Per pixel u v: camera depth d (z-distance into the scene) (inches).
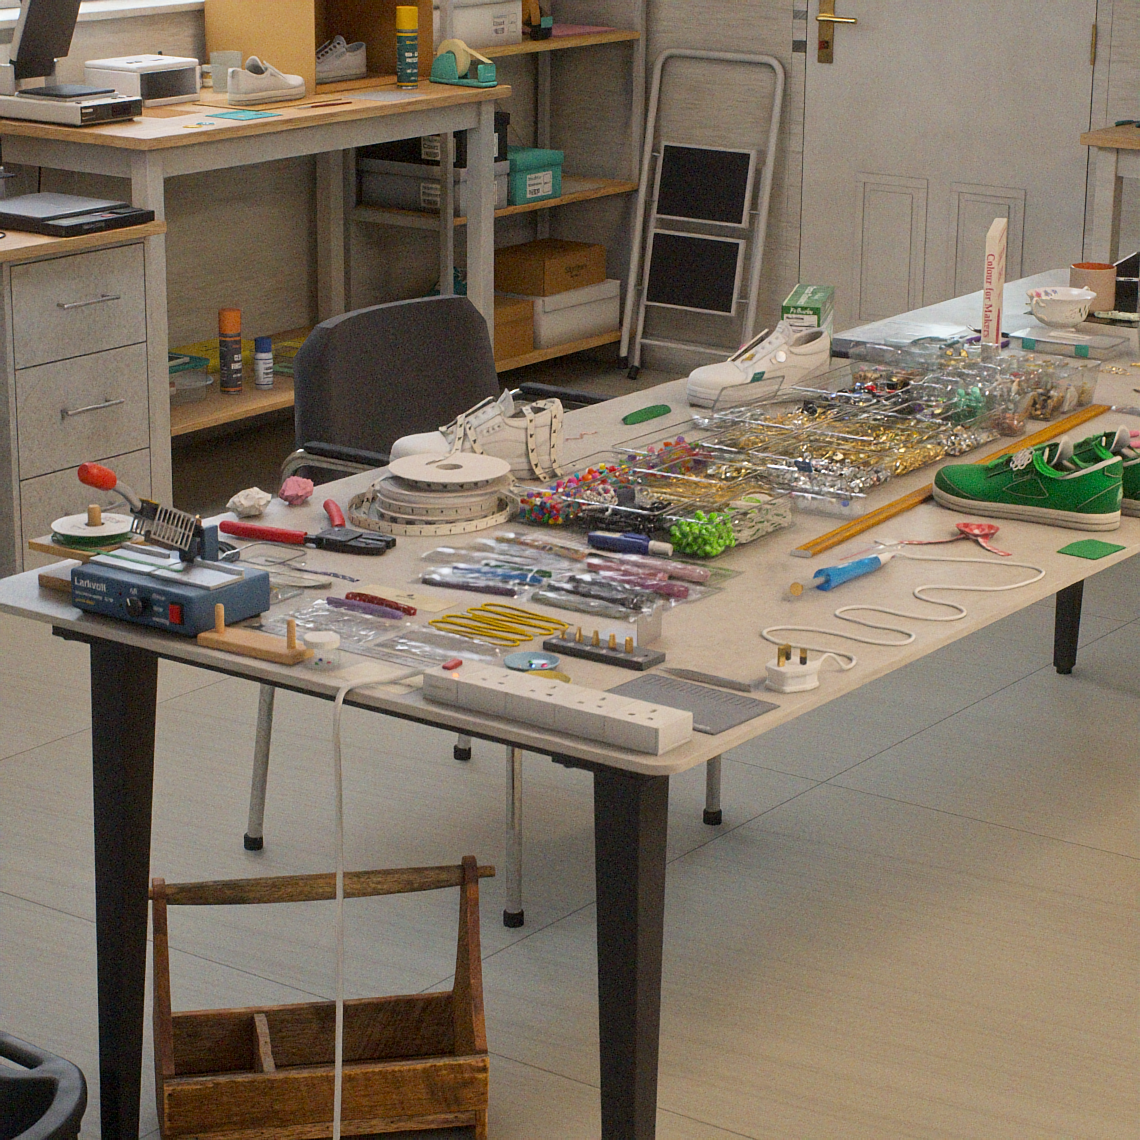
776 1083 154.15
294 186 298.14
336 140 266.53
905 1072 155.56
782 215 313.85
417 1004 151.97
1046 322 195.37
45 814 191.43
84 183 274.10
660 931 121.97
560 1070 155.41
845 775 200.10
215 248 290.16
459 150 295.46
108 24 273.13
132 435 245.74
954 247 302.27
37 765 200.49
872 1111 151.10
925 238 304.18
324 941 171.72
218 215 289.70
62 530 134.05
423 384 187.57
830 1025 161.16
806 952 170.84
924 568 140.01
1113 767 202.17
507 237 328.74
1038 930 174.32
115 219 237.86
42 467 237.85
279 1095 143.47
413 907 176.84
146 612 128.91
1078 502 146.60
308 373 177.69
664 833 121.00
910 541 144.56
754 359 173.46
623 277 327.95
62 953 169.66
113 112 252.91
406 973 167.40
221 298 292.10
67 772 199.20
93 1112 150.14
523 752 204.01
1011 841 188.38
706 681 122.70
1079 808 194.33
